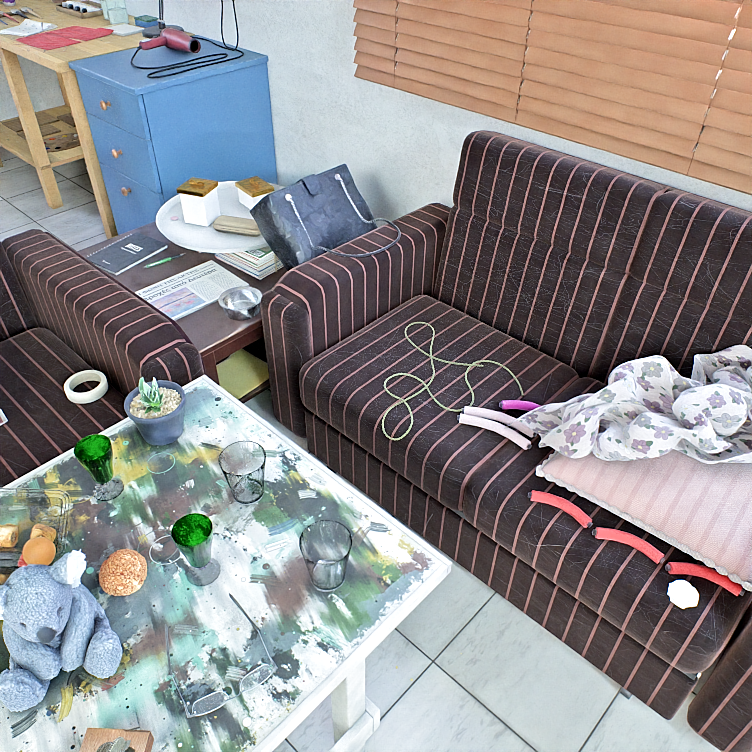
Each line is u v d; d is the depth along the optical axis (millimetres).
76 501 1235
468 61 1831
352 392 1650
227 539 1173
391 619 1056
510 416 1548
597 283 1681
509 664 1510
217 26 2627
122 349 1588
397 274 1944
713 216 1453
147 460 1316
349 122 2366
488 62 1794
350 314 1863
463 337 1820
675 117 1535
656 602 1220
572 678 1485
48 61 2448
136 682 976
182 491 1256
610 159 1754
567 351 1804
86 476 1283
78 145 3309
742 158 1472
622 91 1586
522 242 1793
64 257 1873
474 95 1868
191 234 2071
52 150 3255
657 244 1546
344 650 1017
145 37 2690
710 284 1492
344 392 1657
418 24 1901
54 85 3736
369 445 1645
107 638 962
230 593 1091
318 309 1749
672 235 1516
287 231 1892
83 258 1908
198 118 2408
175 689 969
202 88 2365
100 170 2718
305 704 952
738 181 1498
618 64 1553
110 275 2033
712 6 1376
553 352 1836
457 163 2115
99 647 952
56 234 3057
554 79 1686
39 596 893
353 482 1860
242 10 2481
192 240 2041
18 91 2897
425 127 2137
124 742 829
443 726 1404
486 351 1772
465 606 1621
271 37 2441
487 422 1532
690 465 1319
